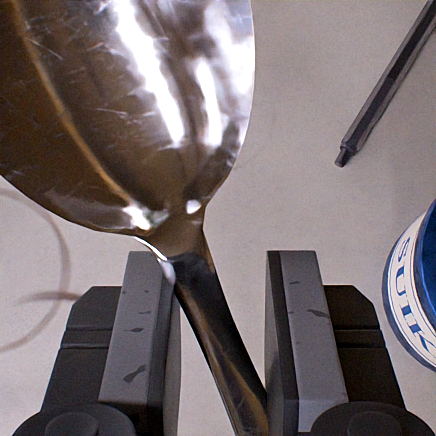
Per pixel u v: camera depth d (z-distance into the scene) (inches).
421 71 18.36
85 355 4.06
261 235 17.48
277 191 17.69
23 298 17.08
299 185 17.73
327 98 18.17
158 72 4.48
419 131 18.06
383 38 18.51
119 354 3.79
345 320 4.32
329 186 17.74
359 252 17.45
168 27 4.39
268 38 18.45
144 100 4.51
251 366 4.69
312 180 17.76
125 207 4.42
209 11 4.26
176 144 4.50
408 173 17.85
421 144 18.00
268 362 4.64
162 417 3.52
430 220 14.04
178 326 4.80
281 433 3.63
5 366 16.77
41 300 17.08
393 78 17.91
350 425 3.18
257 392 4.78
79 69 4.45
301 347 3.83
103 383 3.59
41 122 4.38
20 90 4.33
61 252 17.30
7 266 17.21
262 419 4.89
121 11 4.40
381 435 3.13
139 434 3.54
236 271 17.30
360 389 3.80
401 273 15.50
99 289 4.62
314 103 18.14
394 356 17.00
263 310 17.14
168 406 3.88
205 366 16.87
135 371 3.67
